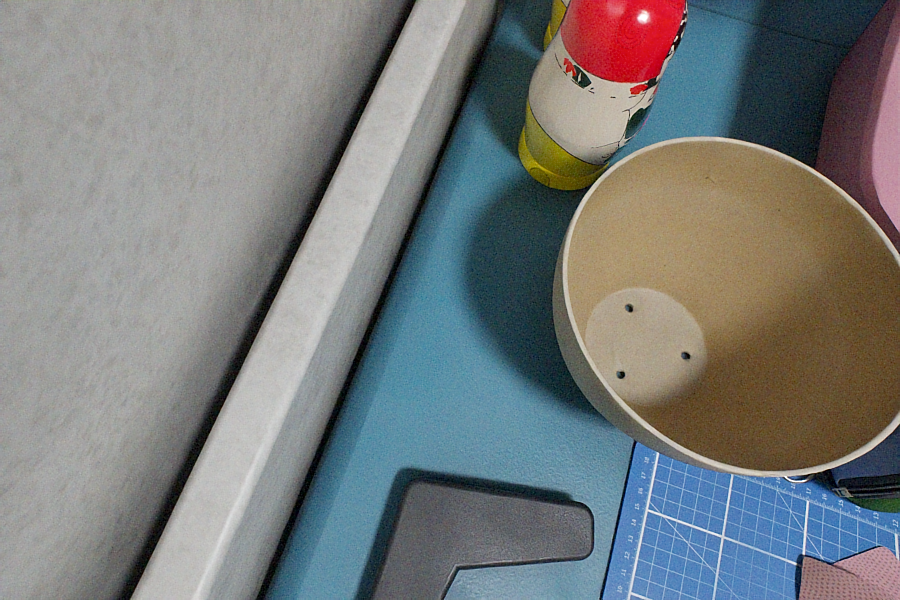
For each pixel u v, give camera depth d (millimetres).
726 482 364
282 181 298
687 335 394
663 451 269
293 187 316
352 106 370
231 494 253
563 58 333
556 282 290
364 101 392
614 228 363
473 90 464
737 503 360
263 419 265
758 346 364
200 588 240
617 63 310
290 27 249
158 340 229
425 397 372
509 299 399
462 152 439
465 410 371
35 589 207
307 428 328
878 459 328
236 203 255
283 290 287
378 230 334
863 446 258
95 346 190
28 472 179
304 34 265
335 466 356
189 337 255
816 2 513
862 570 350
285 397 269
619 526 351
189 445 297
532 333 392
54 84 139
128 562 272
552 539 329
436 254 408
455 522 328
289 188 311
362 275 332
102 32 148
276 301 285
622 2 293
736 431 333
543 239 417
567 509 334
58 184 150
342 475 353
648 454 367
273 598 330
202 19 187
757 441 315
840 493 366
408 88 333
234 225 261
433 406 371
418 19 351
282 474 305
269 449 263
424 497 331
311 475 398
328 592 331
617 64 311
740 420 340
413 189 409
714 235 368
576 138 365
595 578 342
